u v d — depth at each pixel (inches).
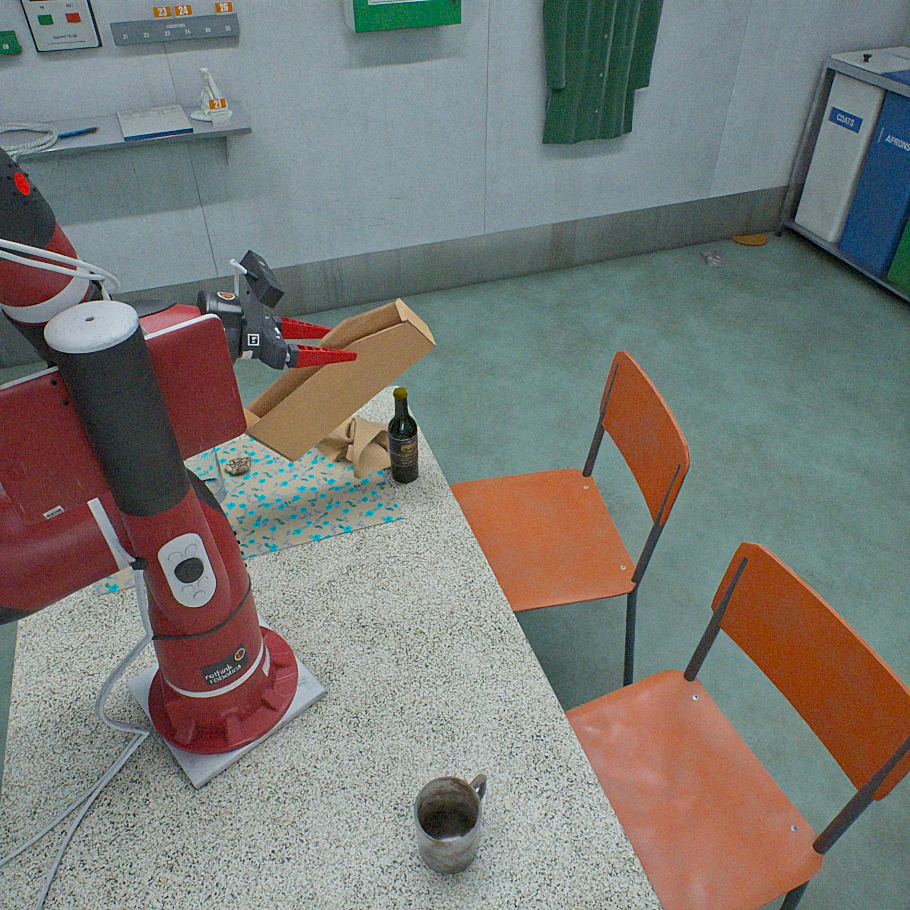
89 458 30.95
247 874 36.15
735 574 49.84
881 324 128.10
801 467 101.08
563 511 70.33
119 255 114.89
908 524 93.11
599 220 139.75
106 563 34.23
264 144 111.95
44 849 37.06
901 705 40.22
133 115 100.71
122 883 35.88
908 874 63.02
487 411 110.65
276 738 41.35
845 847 64.66
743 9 123.81
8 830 37.75
